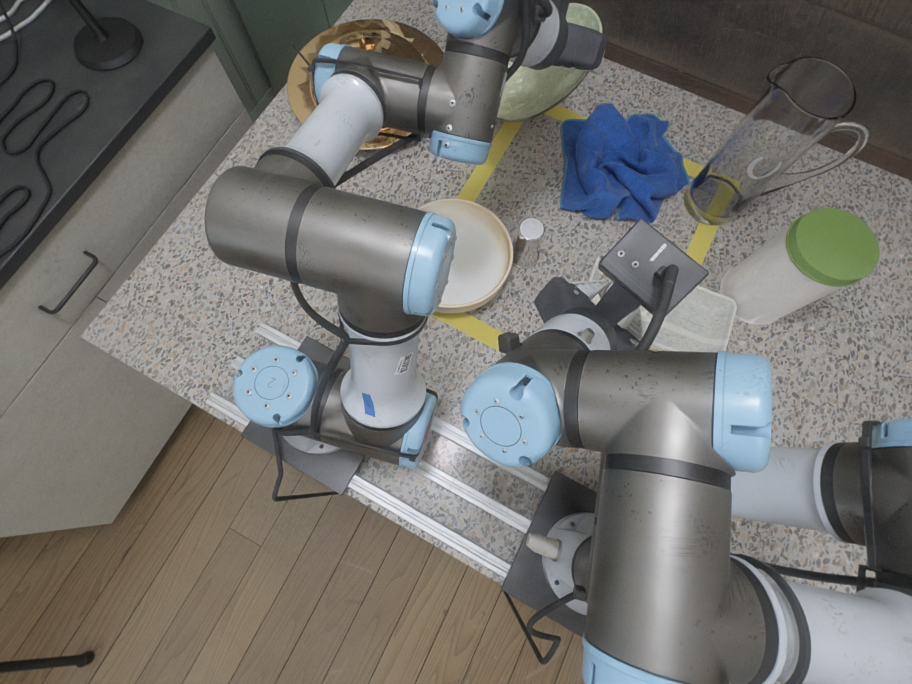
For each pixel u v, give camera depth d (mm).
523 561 615
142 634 1281
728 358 225
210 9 1333
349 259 297
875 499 291
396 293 304
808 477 330
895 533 279
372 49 785
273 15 1327
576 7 613
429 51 869
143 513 1373
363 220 296
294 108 828
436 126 430
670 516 207
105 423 1093
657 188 766
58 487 1048
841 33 688
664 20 791
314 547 1346
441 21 382
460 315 745
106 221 865
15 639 1277
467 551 624
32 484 979
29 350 840
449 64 405
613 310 364
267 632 1283
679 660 190
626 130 825
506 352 305
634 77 887
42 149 789
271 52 1478
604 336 348
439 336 735
